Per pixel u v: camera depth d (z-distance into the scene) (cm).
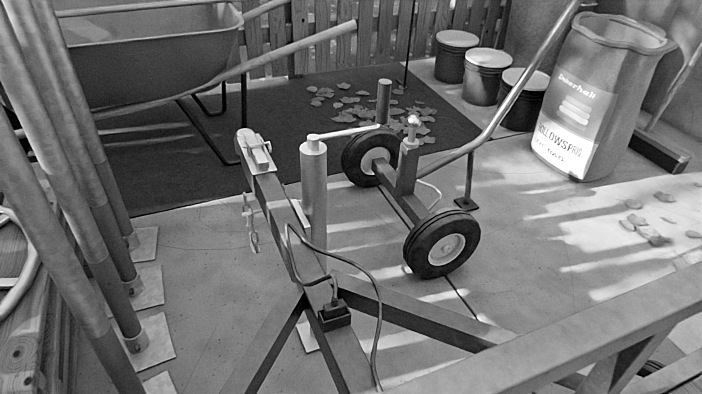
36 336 88.1
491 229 169.7
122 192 177.0
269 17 231.7
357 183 181.0
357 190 184.5
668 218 179.4
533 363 35.9
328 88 254.3
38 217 67.3
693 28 219.8
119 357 92.8
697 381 69.0
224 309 136.3
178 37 147.8
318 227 100.6
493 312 139.9
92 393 114.2
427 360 126.0
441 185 189.7
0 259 103.0
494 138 221.7
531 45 257.6
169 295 139.4
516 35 261.9
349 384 69.9
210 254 153.5
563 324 39.0
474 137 221.4
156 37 144.0
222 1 173.9
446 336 81.4
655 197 190.0
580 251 162.5
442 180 192.5
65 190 87.8
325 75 269.8
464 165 202.1
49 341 94.4
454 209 137.6
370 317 136.5
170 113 226.8
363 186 183.4
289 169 193.8
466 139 219.6
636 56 159.1
